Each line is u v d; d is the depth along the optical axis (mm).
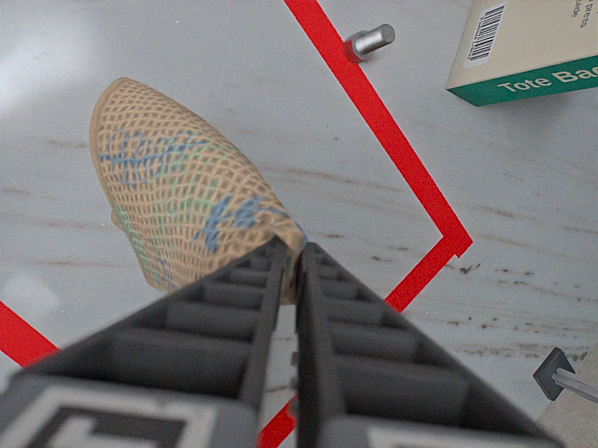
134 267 447
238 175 187
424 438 50
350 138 522
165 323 81
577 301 712
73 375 59
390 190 552
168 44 435
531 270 664
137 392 51
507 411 59
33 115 399
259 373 60
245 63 465
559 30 433
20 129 396
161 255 229
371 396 68
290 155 497
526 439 56
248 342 81
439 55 556
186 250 195
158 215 217
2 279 405
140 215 235
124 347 66
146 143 226
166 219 211
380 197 548
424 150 564
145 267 267
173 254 212
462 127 583
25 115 396
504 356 663
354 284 111
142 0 421
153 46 430
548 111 638
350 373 67
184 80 444
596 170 692
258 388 56
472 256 616
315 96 500
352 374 67
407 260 575
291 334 523
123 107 248
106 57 415
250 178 185
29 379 51
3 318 408
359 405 68
